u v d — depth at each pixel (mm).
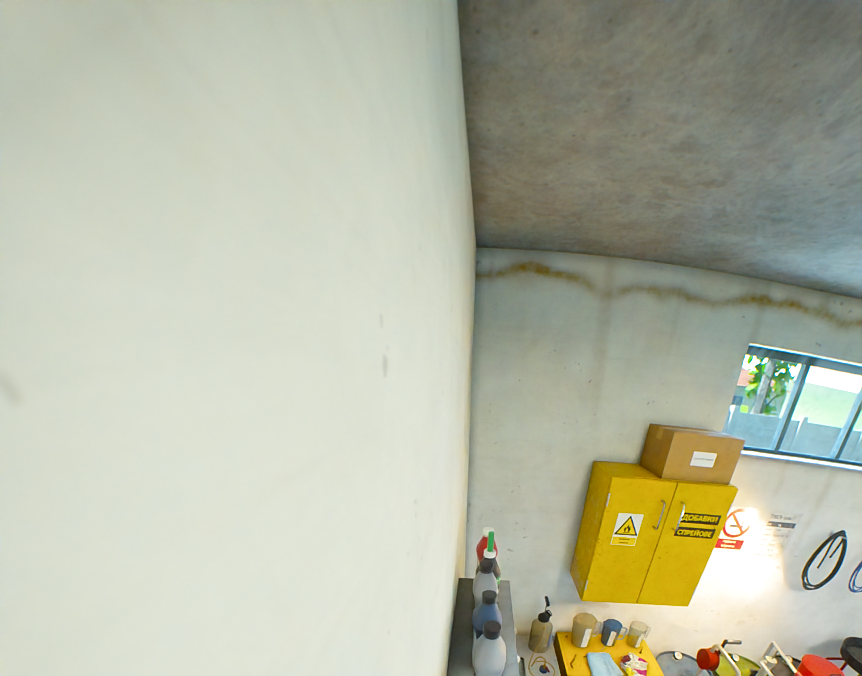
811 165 561
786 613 2127
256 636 95
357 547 177
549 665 2083
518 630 2319
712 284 1262
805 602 2071
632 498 1486
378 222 163
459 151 486
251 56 66
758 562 1941
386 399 210
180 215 55
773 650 2305
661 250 1115
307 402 115
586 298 1336
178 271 58
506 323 1408
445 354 495
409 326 255
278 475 101
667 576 1686
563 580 2089
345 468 154
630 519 1538
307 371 112
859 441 9251
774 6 354
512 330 1421
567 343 1433
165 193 52
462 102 477
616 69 422
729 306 1297
